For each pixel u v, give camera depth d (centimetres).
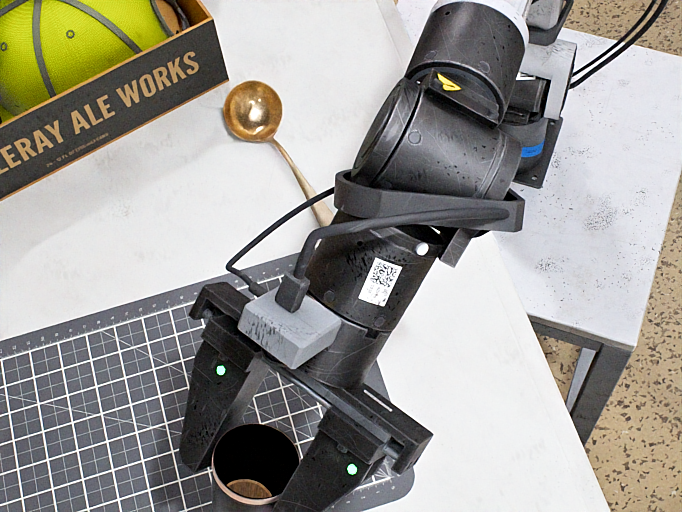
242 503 56.4
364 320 52.4
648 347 165.3
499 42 54.0
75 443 85.8
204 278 92.7
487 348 88.1
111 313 91.2
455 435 84.7
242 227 94.9
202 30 94.8
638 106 107.3
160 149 99.4
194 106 101.6
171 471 84.3
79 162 99.2
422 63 53.4
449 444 84.4
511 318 89.2
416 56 54.5
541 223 101.5
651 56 110.2
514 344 88.1
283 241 94.0
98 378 88.4
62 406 87.4
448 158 50.1
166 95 99.1
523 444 84.0
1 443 86.2
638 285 97.8
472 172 50.3
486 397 86.1
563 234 100.8
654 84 108.5
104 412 87.0
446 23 54.5
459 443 84.4
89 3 93.6
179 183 97.5
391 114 49.9
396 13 105.9
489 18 54.4
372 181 52.2
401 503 82.3
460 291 90.7
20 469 85.0
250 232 94.6
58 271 93.8
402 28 104.9
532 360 87.4
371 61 103.0
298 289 48.0
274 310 48.5
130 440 85.7
